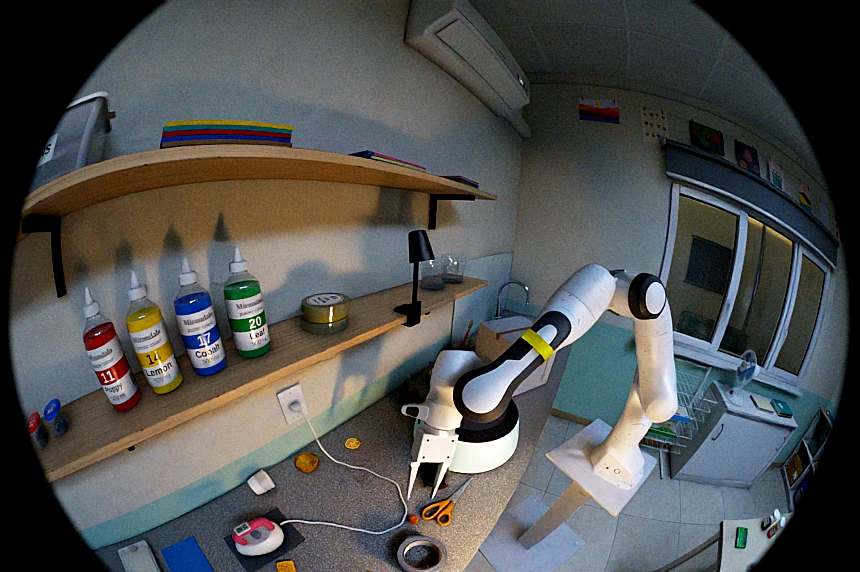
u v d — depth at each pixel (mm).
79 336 146
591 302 441
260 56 260
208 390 294
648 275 399
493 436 659
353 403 867
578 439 767
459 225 1146
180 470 345
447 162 935
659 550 596
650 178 1150
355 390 860
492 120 1141
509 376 412
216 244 389
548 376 1177
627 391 1632
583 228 1559
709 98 492
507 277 1920
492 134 1181
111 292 212
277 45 269
